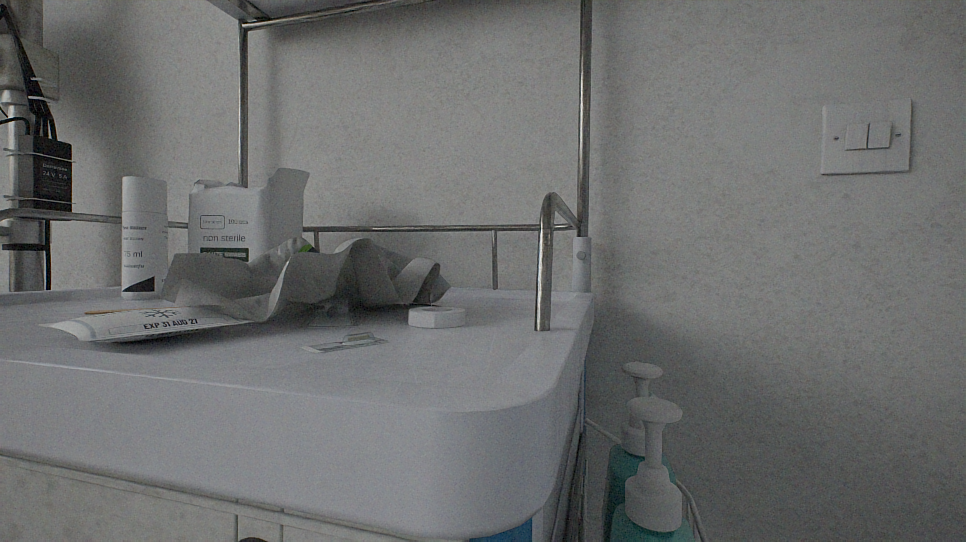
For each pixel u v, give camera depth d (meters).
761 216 0.556
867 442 0.527
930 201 0.508
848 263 0.530
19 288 0.792
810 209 0.541
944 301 0.505
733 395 0.567
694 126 0.578
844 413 0.533
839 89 0.532
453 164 0.676
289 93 0.763
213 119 0.812
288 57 0.763
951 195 0.502
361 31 0.721
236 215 0.560
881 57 0.520
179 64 0.834
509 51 0.649
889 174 0.518
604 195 0.611
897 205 0.516
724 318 0.569
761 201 0.556
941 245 0.505
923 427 0.511
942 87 0.504
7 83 0.762
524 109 0.643
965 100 0.498
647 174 0.595
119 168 0.882
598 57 0.612
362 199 0.723
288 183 0.605
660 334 0.592
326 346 0.264
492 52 0.656
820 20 0.537
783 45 0.548
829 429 0.537
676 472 0.587
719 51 0.569
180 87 0.834
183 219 0.835
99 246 0.900
